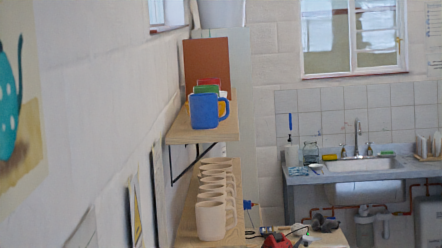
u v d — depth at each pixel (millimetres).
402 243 5751
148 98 2044
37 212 880
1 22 761
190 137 2281
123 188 1528
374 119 5636
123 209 1514
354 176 5075
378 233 5747
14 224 780
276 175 5704
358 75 5594
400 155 5616
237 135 2278
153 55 2239
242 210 2726
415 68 5599
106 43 1404
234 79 4120
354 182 5177
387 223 5610
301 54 5693
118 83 1526
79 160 1120
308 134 5655
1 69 751
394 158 5519
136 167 1730
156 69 2307
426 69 5592
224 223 2389
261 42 5590
